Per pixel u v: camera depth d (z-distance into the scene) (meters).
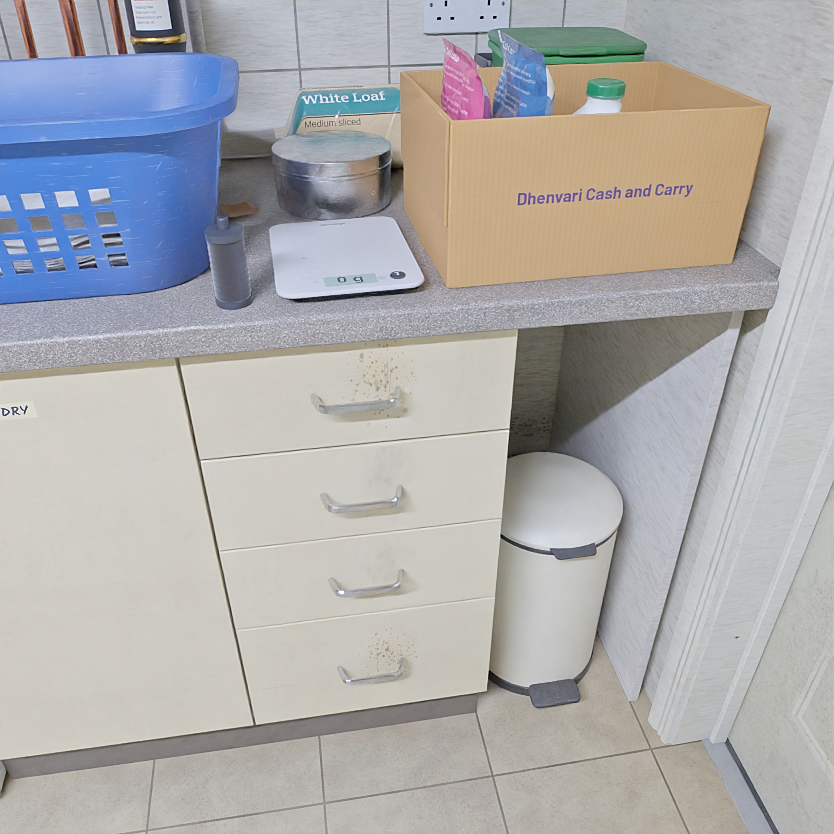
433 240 0.937
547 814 1.296
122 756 1.357
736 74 0.997
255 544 1.040
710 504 1.179
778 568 1.141
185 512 0.989
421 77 1.008
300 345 0.856
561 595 1.323
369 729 1.430
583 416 1.575
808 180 0.848
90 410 0.880
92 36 1.183
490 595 1.180
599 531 1.272
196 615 1.099
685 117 0.834
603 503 1.310
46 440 0.893
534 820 1.288
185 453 0.936
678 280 0.915
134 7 1.021
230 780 1.347
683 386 1.142
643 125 0.829
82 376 0.854
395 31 1.252
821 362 0.932
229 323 0.829
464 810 1.303
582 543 1.257
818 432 1.000
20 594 1.021
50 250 0.870
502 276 0.900
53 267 0.876
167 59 1.002
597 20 1.294
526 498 1.309
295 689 1.233
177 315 0.843
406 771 1.361
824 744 1.127
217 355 0.868
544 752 1.390
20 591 1.018
